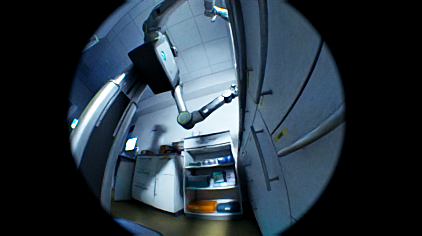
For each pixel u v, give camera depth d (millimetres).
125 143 2602
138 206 753
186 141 1287
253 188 516
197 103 2202
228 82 1976
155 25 344
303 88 82
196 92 2167
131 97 433
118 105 337
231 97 588
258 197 376
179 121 537
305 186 74
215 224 550
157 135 2007
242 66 220
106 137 253
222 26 1383
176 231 416
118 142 309
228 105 1876
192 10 1096
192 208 761
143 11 909
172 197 801
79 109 1514
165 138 1880
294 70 85
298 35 53
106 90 273
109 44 1175
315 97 63
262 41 88
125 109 379
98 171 176
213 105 566
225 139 1132
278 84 134
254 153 415
